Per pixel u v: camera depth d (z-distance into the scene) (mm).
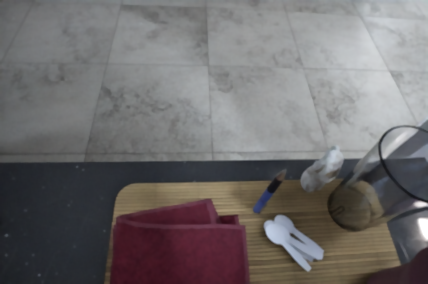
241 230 353
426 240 378
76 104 1420
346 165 433
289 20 1969
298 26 1940
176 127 1397
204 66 1645
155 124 1395
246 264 331
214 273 317
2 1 1825
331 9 2097
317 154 1382
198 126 1411
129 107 1438
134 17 1840
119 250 313
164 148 1327
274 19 1960
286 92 1589
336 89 1638
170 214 354
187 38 1768
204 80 1584
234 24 1888
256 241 355
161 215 352
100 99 1450
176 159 1301
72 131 1333
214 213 363
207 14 1923
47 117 1363
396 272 286
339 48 1849
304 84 1637
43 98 1423
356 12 2108
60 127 1339
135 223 336
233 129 1420
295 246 352
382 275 310
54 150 1270
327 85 1649
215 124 1427
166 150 1322
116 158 1277
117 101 1452
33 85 1463
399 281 271
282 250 351
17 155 1241
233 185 394
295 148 1390
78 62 1579
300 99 1570
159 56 1659
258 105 1519
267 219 372
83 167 394
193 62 1655
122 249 315
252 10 1995
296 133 1440
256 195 389
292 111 1517
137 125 1383
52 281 314
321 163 322
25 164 388
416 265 244
